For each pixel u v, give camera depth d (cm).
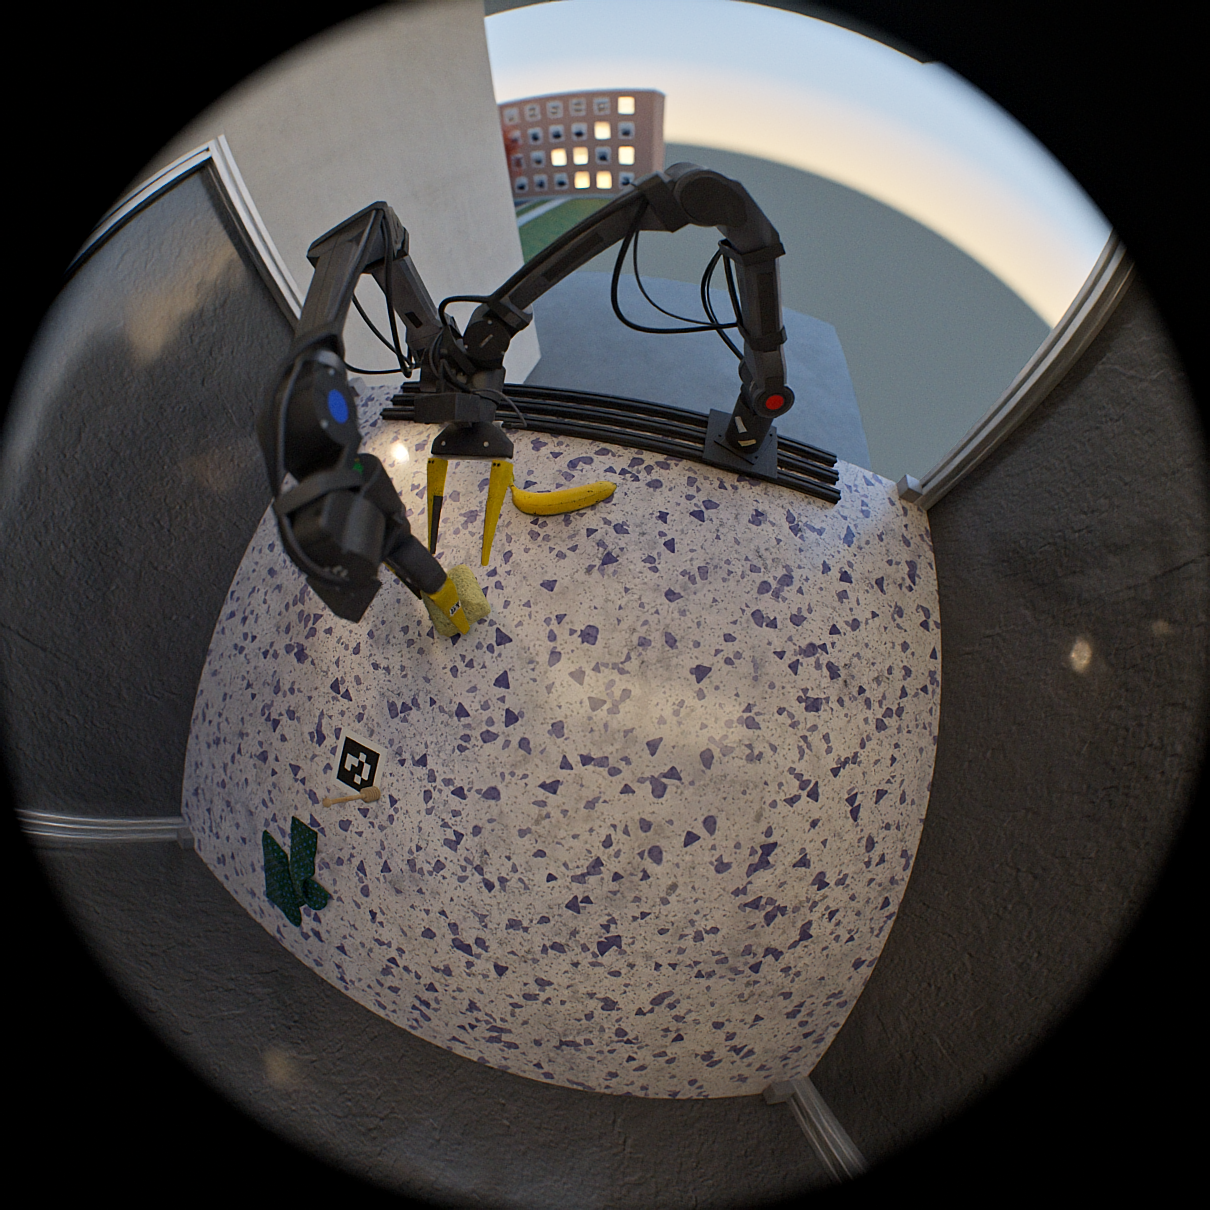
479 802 39.6
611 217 21.2
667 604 47.8
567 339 186.2
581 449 57.1
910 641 44.5
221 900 26.1
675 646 45.9
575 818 39.0
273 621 48.4
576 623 47.2
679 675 44.6
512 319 30.8
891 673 43.1
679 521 52.0
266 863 33.1
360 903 33.4
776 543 50.5
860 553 49.7
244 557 53.6
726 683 44.0
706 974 30.3
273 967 21.4
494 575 49.9
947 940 18.2
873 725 40.8
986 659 32.8
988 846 21.0
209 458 39.0
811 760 40.0
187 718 40.3
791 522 51.7
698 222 20.2
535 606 48.2
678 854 37.0
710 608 47.4
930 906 24.7
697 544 50.7
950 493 45.3
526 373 170.4
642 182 16.7
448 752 41.8
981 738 29.9
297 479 19.2
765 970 29.6
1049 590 22.5
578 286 215.1
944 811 31.6
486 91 37.2
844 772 39.0
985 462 35.5
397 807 39.1
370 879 35.0
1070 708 16.1
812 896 33.3
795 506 52.7
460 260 87.9
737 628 46.4
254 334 37.3
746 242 22.0
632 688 44.2
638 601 48.0
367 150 30.2
